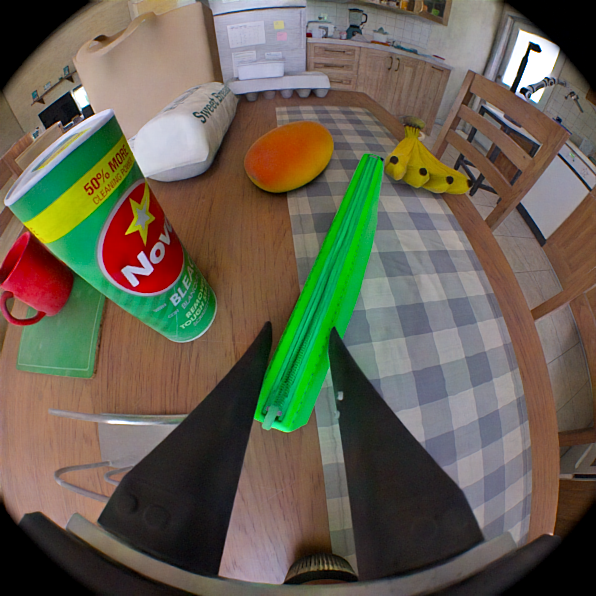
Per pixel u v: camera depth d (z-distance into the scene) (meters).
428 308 0.208
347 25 1.198
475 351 0.186
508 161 1.331
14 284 0.124
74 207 0.058
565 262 0.979
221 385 0.062
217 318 0.205
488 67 1.234
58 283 0.187
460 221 0.267
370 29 1.215
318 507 0.132
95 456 0.136
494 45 0.918
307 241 0.243
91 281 0.093
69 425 0.145
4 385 0.145
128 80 0.260
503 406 0.157
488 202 1.453
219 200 0.279
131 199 0.083
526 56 0.415
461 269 0.229
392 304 0.210
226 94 0.305
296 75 0.431
